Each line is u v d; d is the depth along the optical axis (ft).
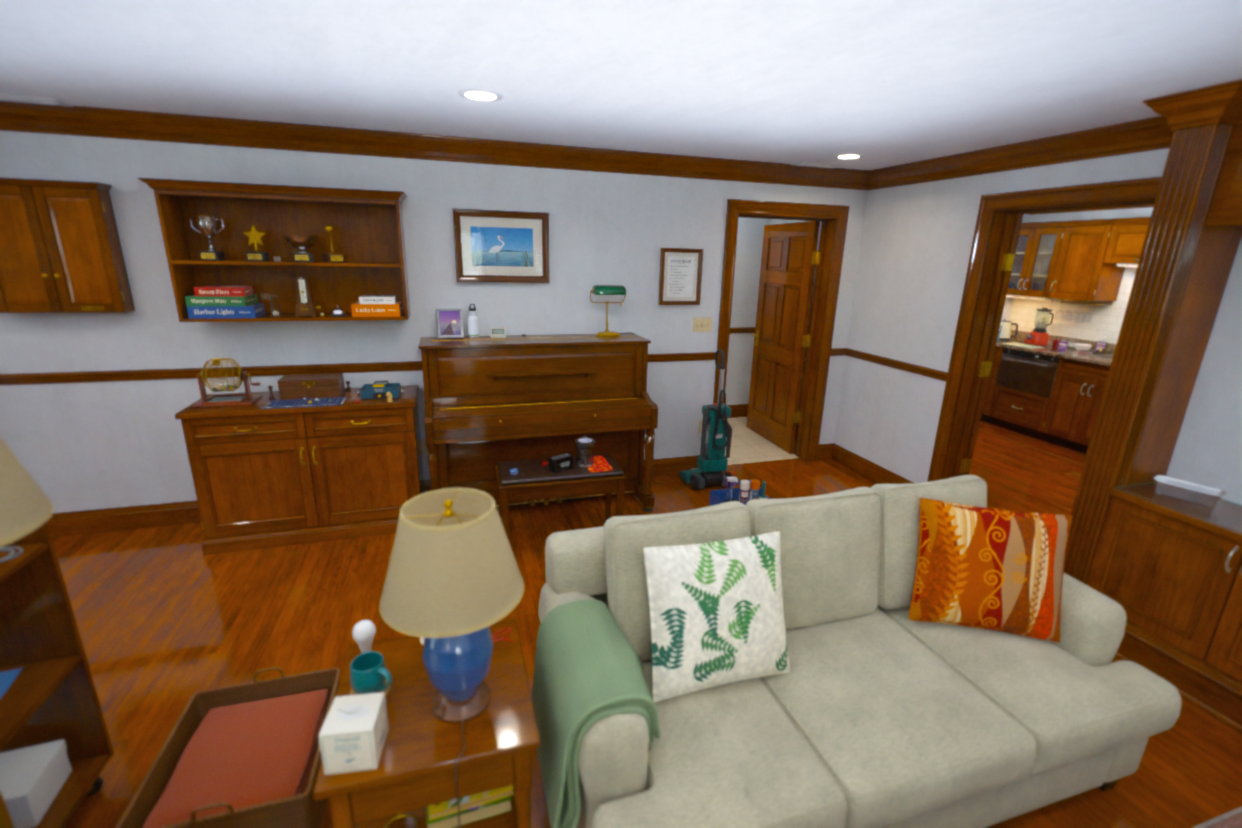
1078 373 17.443
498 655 5.382
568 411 11.580
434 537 3.980
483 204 11.908
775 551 5.772
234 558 10.555
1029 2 4.832
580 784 4.916
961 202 11.977
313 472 10.874
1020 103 7.874
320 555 10.729
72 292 9.951
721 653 5.344
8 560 5.008
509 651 5.439
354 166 11.025
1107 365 16.557
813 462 16.273
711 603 5.343
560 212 12.421
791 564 6.268
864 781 4.671
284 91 8.178
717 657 5.334
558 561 6.044
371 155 11.035
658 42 5.945
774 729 5.129
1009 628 6.343
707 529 5.973
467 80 7.435
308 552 10.824
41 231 9.594
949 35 5.576
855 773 4.729
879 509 6.669
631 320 13.599
